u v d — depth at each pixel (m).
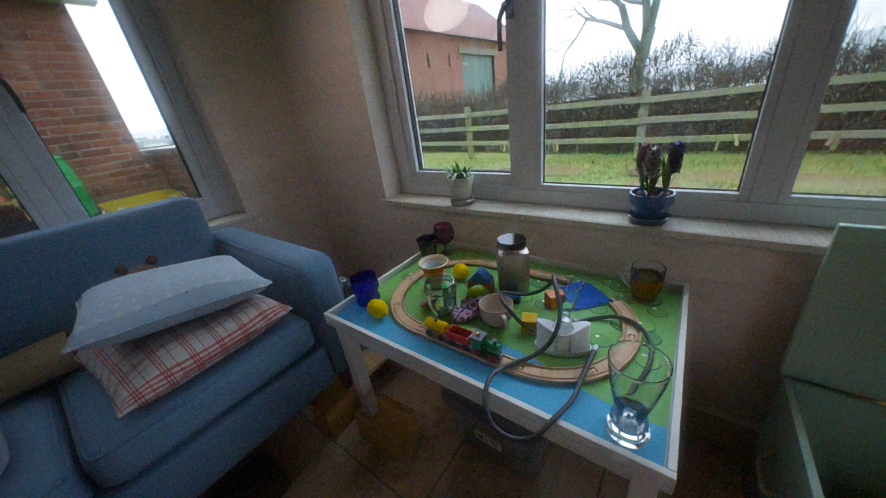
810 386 0.789
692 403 1.057
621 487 0.982
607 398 0.624
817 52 0.694
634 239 0.961
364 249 1.836
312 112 1.600
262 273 1.144
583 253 1.073
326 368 1.111
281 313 0.965
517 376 0.693
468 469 1.081
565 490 0.992
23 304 0.964
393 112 1.446
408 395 1.386
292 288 1.044
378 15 1.287
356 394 1.296
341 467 1.136
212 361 0.836
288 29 1.456
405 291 1.053
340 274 2.113
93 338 0.669
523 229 1.170
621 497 0.959
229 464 0.892
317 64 1.440
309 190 1.844
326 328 1.082
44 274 0.987
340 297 1.102
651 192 0.893
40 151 1.134
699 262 0.886
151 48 1.310
